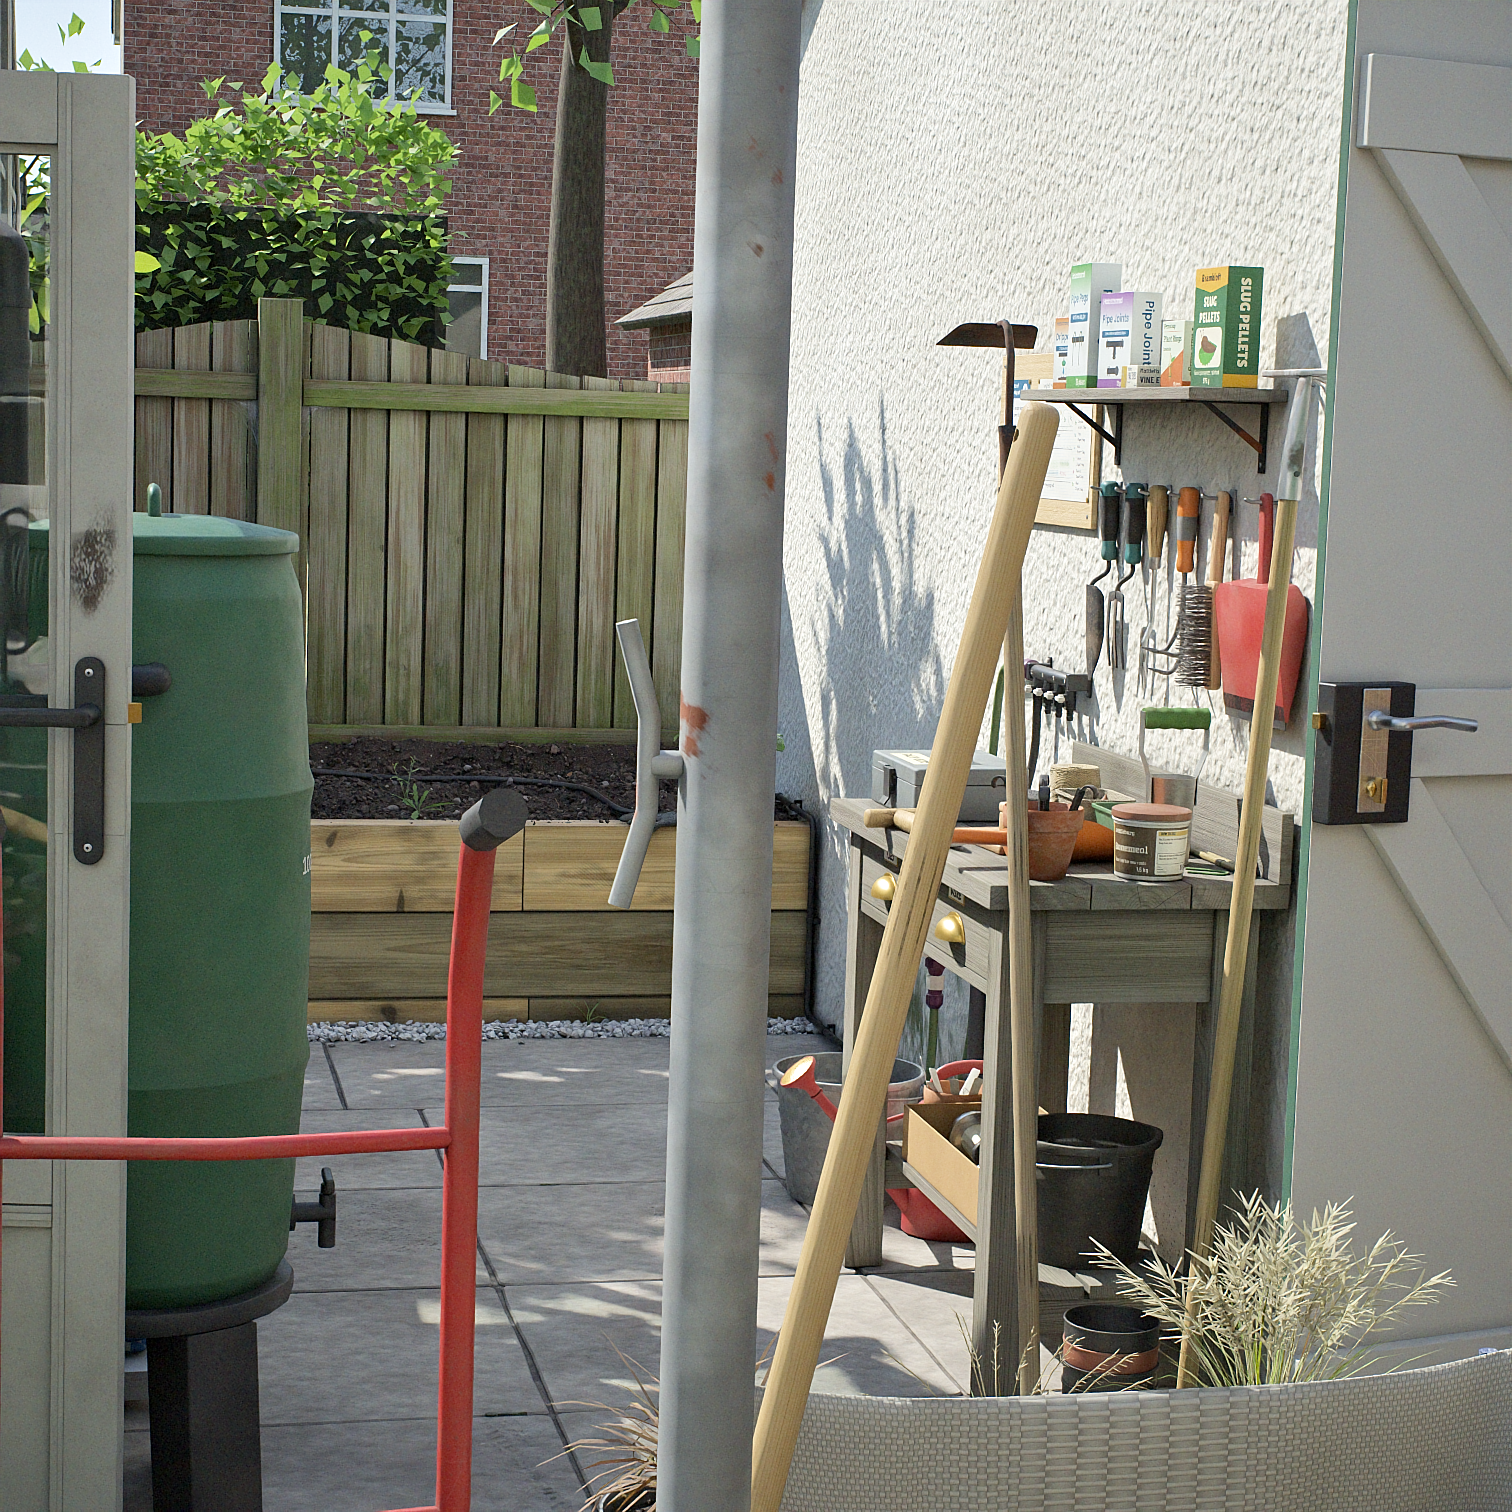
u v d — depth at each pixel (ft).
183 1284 11.497
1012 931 12.975
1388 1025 12.165
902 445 20.083
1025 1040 12.912
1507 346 11.939
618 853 21.953
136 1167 11.350
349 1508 12.228
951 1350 14.581
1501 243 11.864
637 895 22.023
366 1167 17.734
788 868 22.256
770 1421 5.528
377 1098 19.534
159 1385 11.666
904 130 20.100
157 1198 11.391
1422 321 11.819
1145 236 15.412
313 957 21.548
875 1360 14.383
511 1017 21.921
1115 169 15.881
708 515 3.925
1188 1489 6.960
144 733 11.155
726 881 3.971
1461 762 12.078
